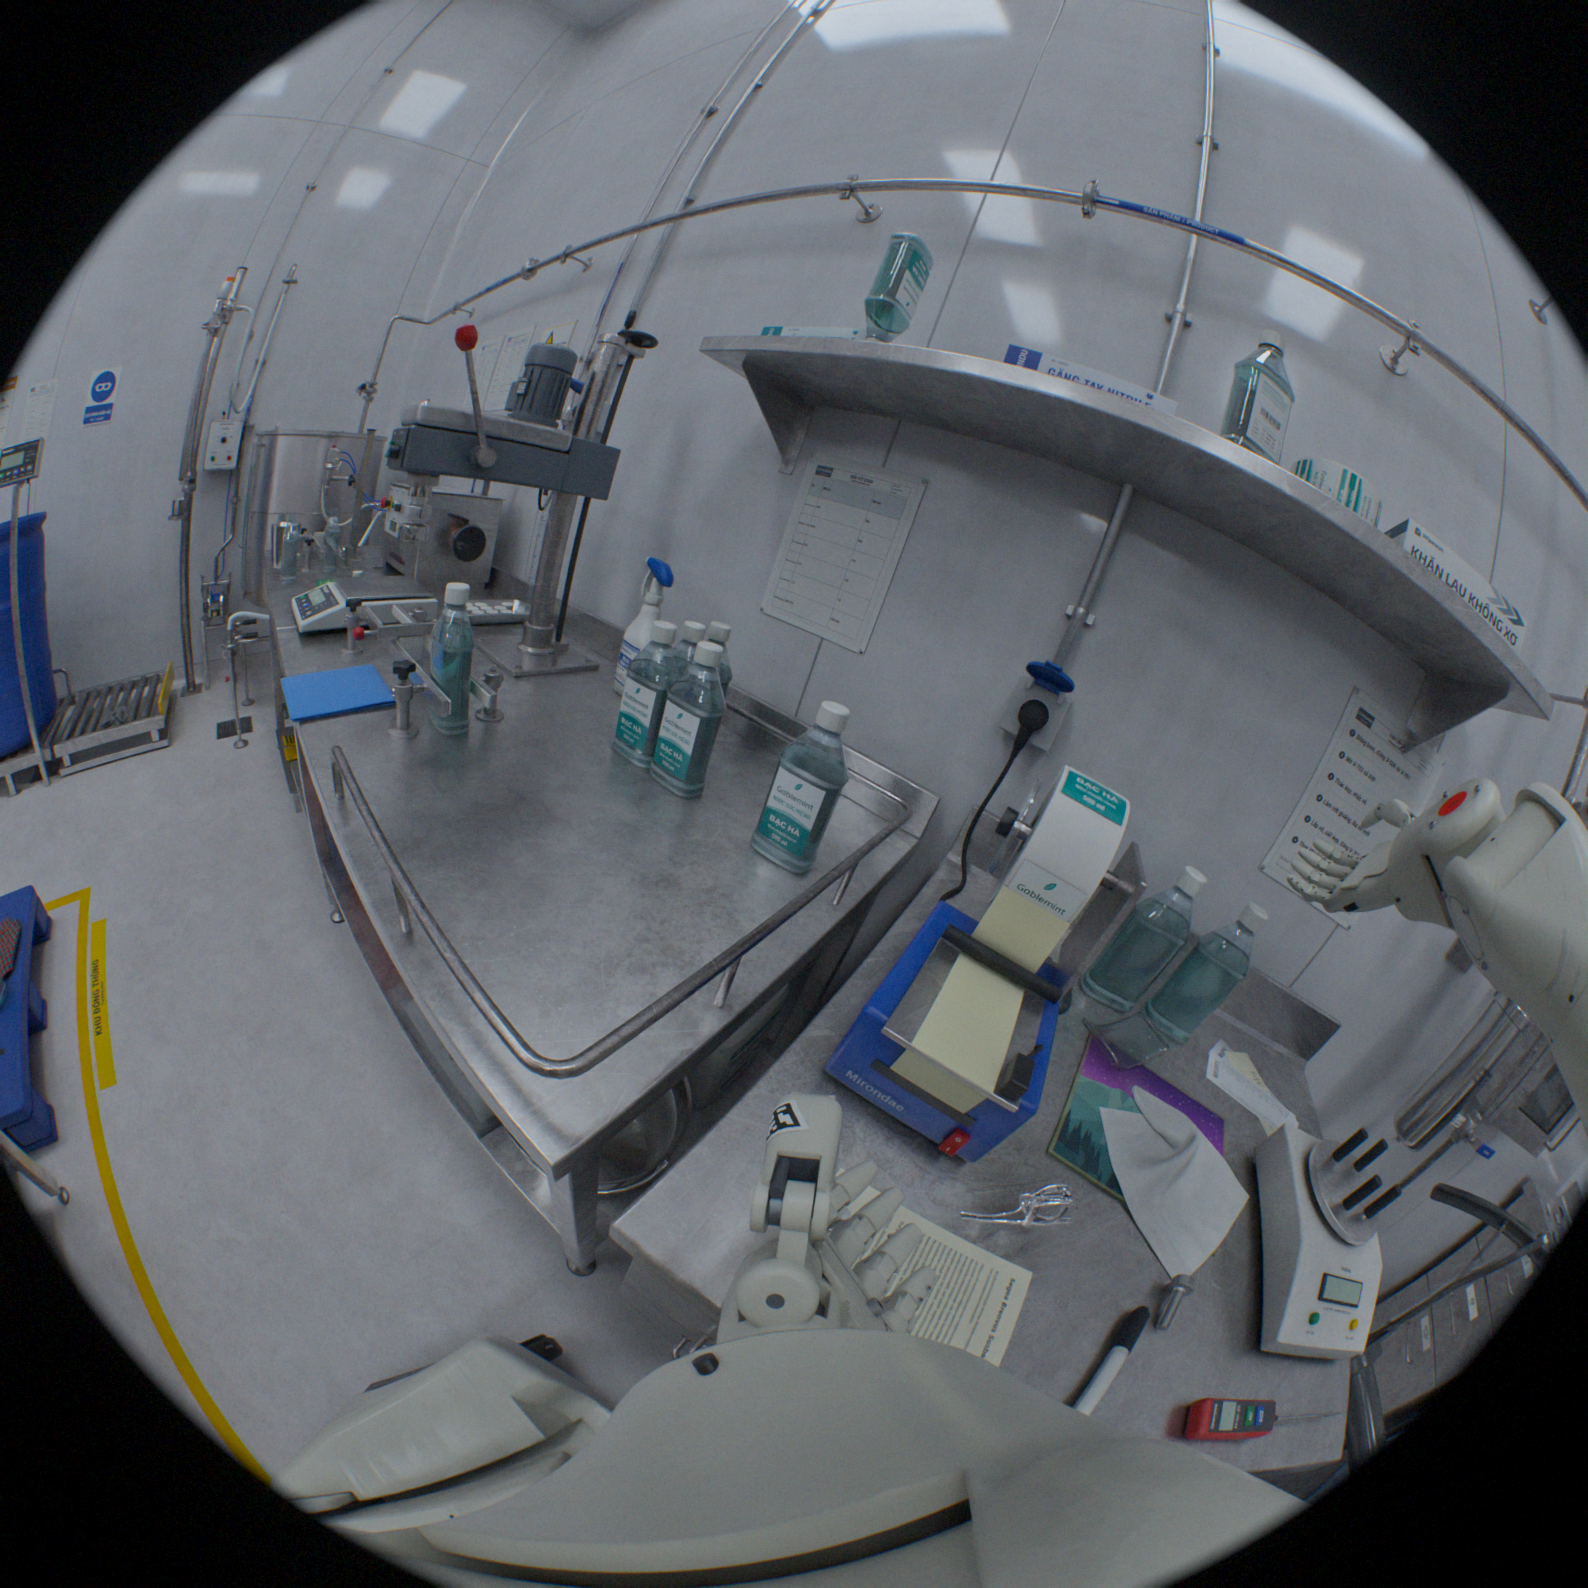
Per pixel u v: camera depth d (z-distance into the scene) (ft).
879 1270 0.480
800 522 2.821
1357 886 0.878
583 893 1.547
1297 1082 1.523
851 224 2.087
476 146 3.140
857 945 3.275
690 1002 1.326
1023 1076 0.925
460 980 0.865
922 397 1.913
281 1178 1.487
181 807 3.165
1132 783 2.220
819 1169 0.332
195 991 2.012
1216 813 2.010
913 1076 1.056
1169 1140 1.167
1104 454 1.654
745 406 2.821
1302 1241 0.601
